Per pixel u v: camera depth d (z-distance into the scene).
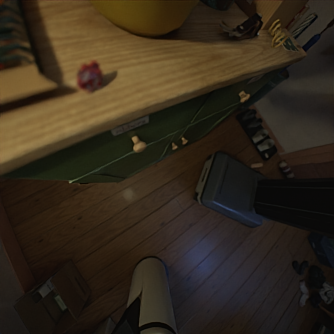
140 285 0.528
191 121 0.340
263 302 0.828
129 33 0.153
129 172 0.605
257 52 0.221
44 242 0.630
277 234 1.000
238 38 0.206
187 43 0.175
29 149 0.097
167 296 0.498
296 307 0.878
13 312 0.439
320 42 0.662
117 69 0.135
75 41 0.131
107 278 0.660
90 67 0.104
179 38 0.174
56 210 0.682
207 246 0.838
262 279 0.871
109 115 0.120
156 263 0.683
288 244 1.003
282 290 0.886
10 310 0.435
